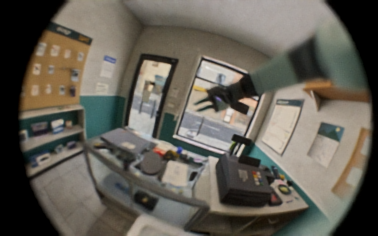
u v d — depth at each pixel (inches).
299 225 13.14
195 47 64.83
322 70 2.06
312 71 2.56
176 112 74.08
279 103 55.69
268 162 50.14
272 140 53.68
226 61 65.16
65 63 20.87
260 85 7.55
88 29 23.31
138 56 69.44
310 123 28.82
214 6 33.63
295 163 31.14
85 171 33.32
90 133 54.54
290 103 44.92
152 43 66.18
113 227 18.73
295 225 14.57
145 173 19.21
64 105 28.73
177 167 26.25
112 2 23.46
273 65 5.09
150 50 67.70
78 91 36.06
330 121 18.35
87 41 26.97
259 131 72.56
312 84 23.71
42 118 15.18
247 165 25.29
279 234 17.43
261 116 70.82
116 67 61.01
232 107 73.58
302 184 22.79
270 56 58.37
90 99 48.05
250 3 23.82
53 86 18.47
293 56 3.29
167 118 78.22
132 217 25.40
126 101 78.83
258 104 72.70
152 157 21.22
